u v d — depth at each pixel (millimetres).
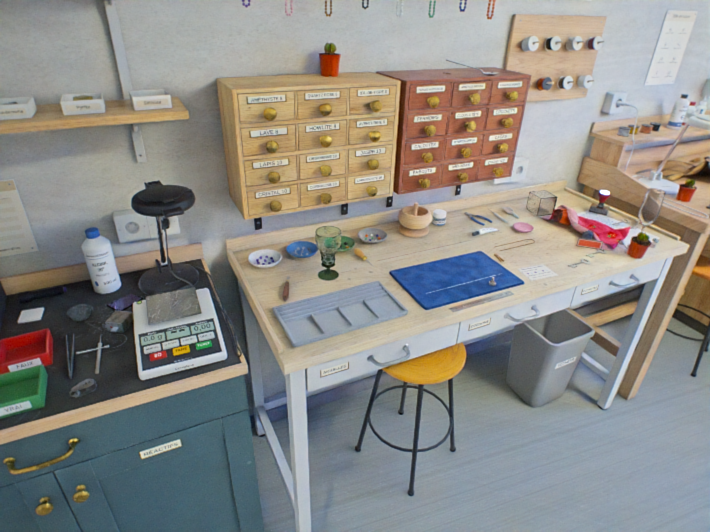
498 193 1958
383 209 1755
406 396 2164
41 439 966
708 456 1917
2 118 991
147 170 1322
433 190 1819
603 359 2425
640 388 2249
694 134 2109
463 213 1870
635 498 1746
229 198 1469
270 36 1300
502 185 1971
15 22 1047
